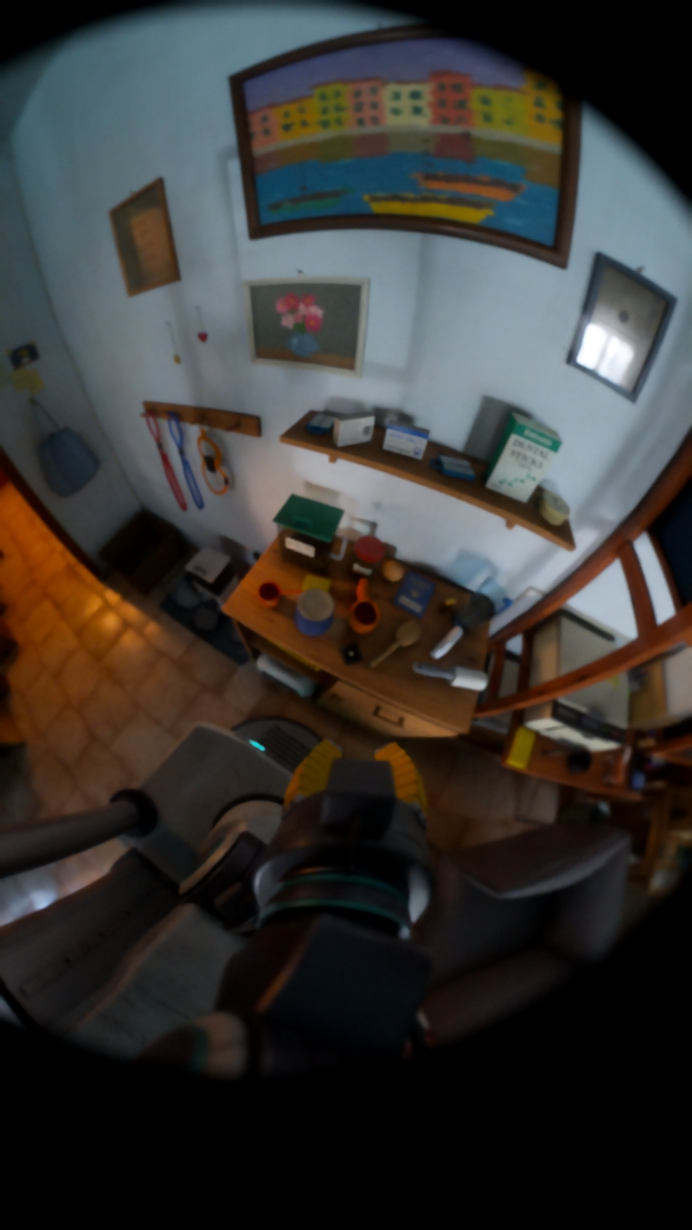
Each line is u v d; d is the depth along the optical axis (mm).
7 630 1491
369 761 105
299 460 808
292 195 264
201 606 1652
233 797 300
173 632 1551
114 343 825
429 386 451
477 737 850
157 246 452
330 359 525
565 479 367
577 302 154
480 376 372
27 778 895
